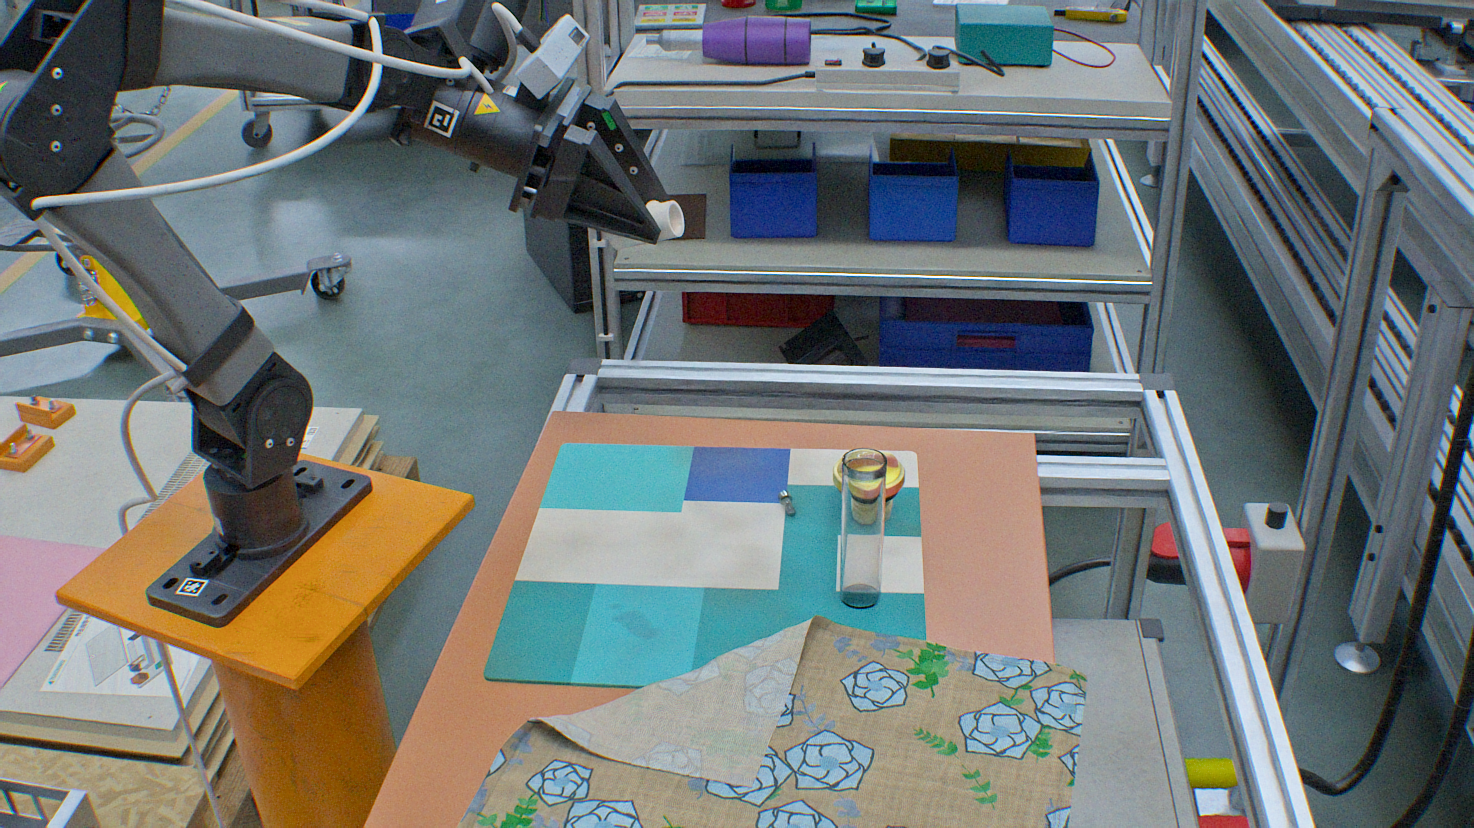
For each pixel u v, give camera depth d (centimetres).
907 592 95.1
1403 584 198.5
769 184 242.9
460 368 300.5
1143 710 110.4
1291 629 168.7
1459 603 177.3
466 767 81.3
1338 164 233.5
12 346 297.4
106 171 78.0
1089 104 219.2
